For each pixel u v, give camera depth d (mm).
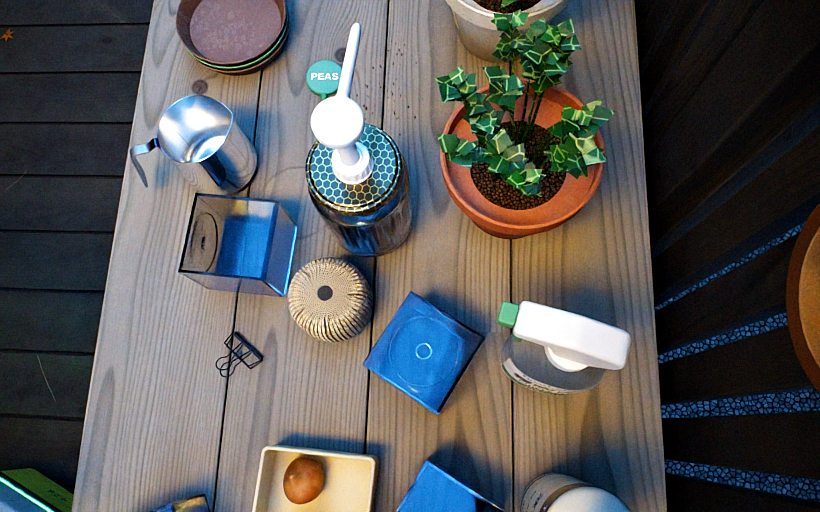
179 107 621
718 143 543
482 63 705
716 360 590
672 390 703
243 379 626
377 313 637
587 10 717
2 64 1695
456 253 649
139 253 665
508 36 515
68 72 1682
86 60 1685
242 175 653
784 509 460
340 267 577
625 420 599
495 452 596
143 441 614
